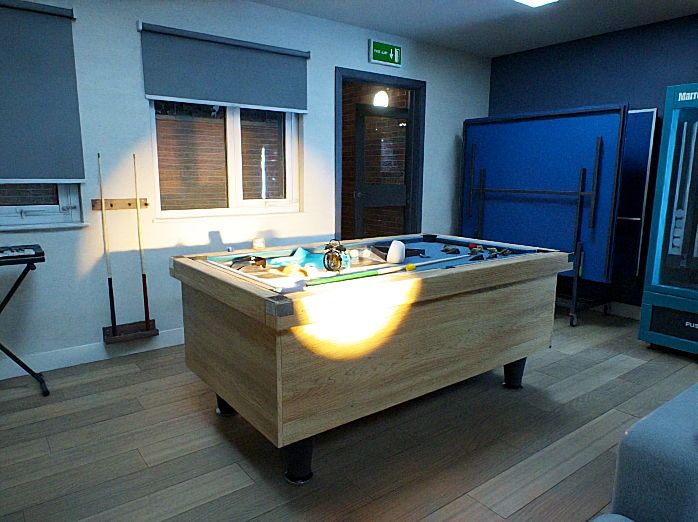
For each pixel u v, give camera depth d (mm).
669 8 3675
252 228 3865
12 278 2959
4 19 2750
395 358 2112
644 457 925
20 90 2838
